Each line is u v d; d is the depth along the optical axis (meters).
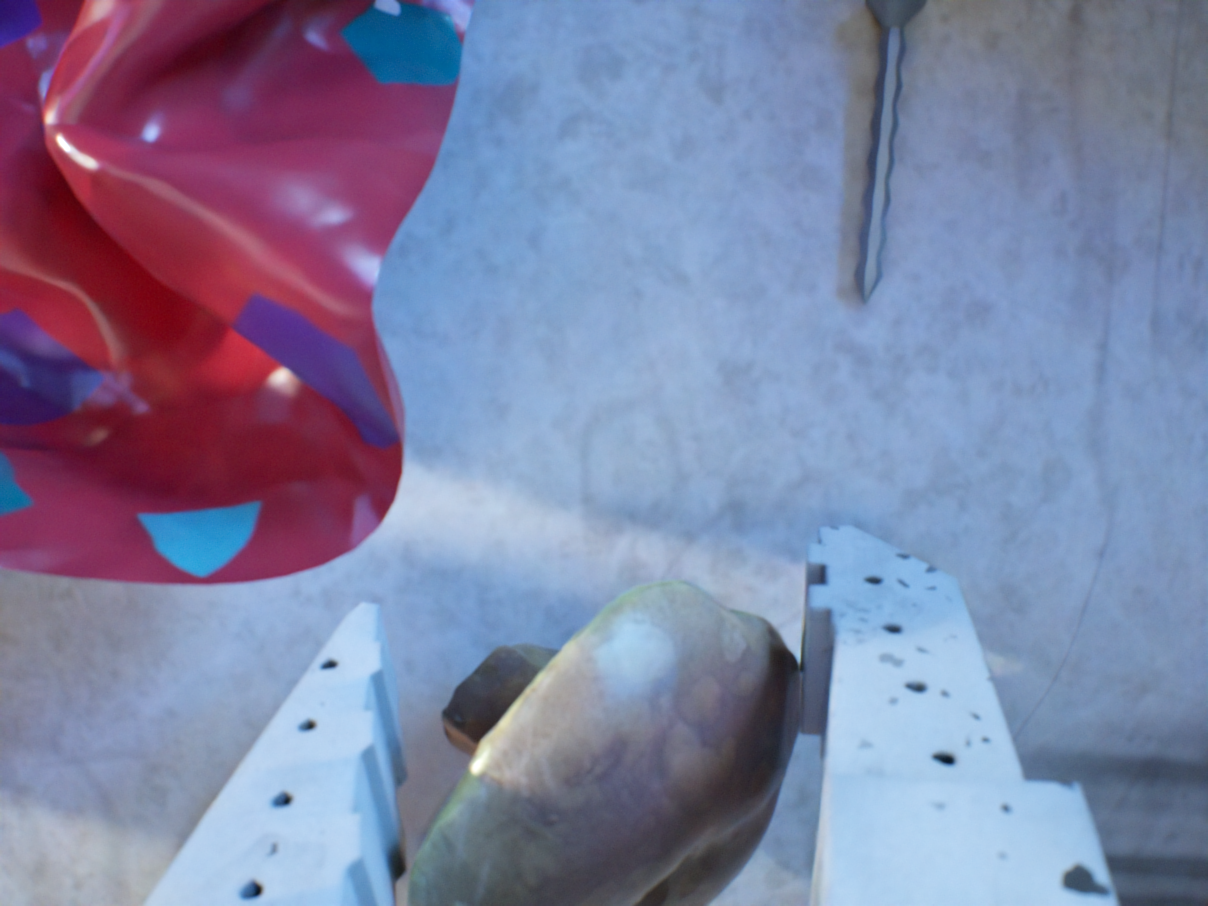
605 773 0.085
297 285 0.072
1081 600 0.130
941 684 0.084
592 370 0.123
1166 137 0.121
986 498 0.127
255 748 0.084
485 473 0.124
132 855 0.130
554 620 0.127
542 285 0.121
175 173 0.073
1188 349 0.125
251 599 0.126
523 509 0.125
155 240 0.074
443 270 0.121
